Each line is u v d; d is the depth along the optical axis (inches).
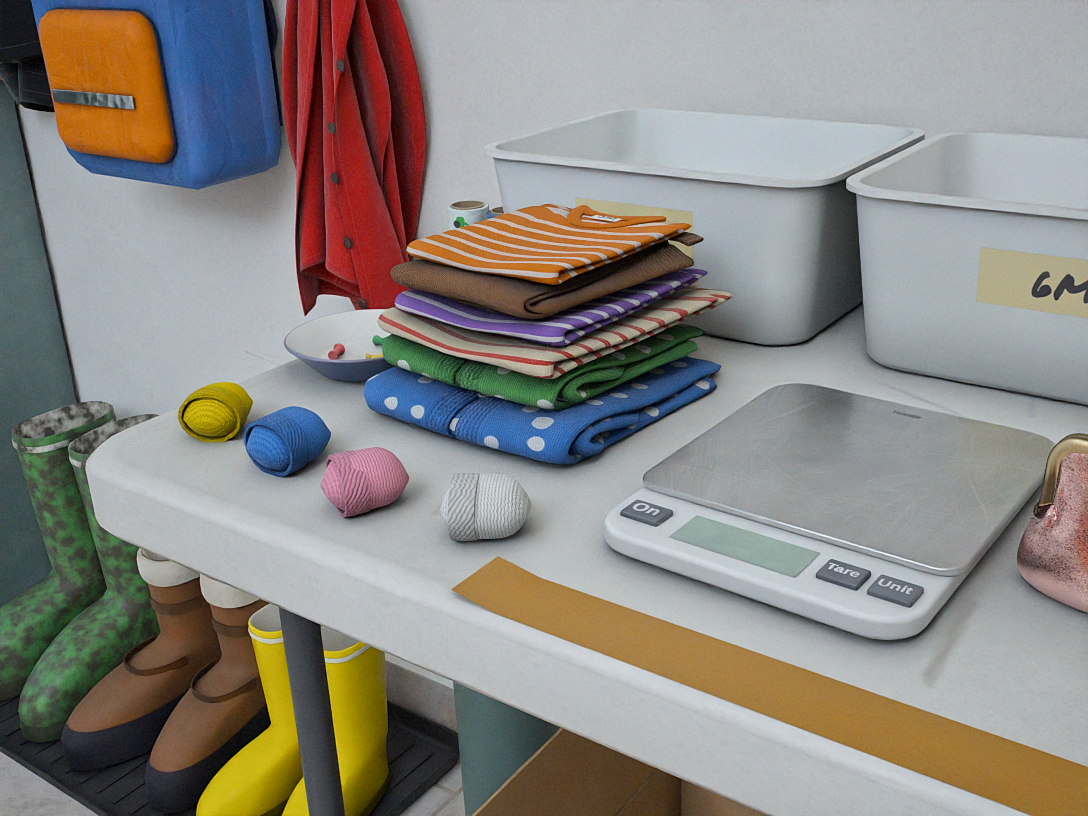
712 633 20.11
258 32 50.93
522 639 20.36
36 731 62.75
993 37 35.65
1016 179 35.01
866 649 19.52
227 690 60.13
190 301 64.33
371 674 55.23
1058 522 20.09
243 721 60.31
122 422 67.09
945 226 28.31
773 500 22.80
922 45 36.96
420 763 60.55
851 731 17.50
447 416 27.46
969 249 28.21
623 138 41.96
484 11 46.32
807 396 27.54
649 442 27.41
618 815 43.10
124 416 72.42
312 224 49.37
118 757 61.09
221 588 58.72
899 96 37.92
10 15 56.68
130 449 28.12
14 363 70.20
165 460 27.47
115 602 66.65
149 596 63.05
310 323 33.44
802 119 38.65
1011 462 23.95
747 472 23.96
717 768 18.56
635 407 27.61
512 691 20.88
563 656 19.87
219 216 60.36
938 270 28.90
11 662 66.37
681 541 21.77
